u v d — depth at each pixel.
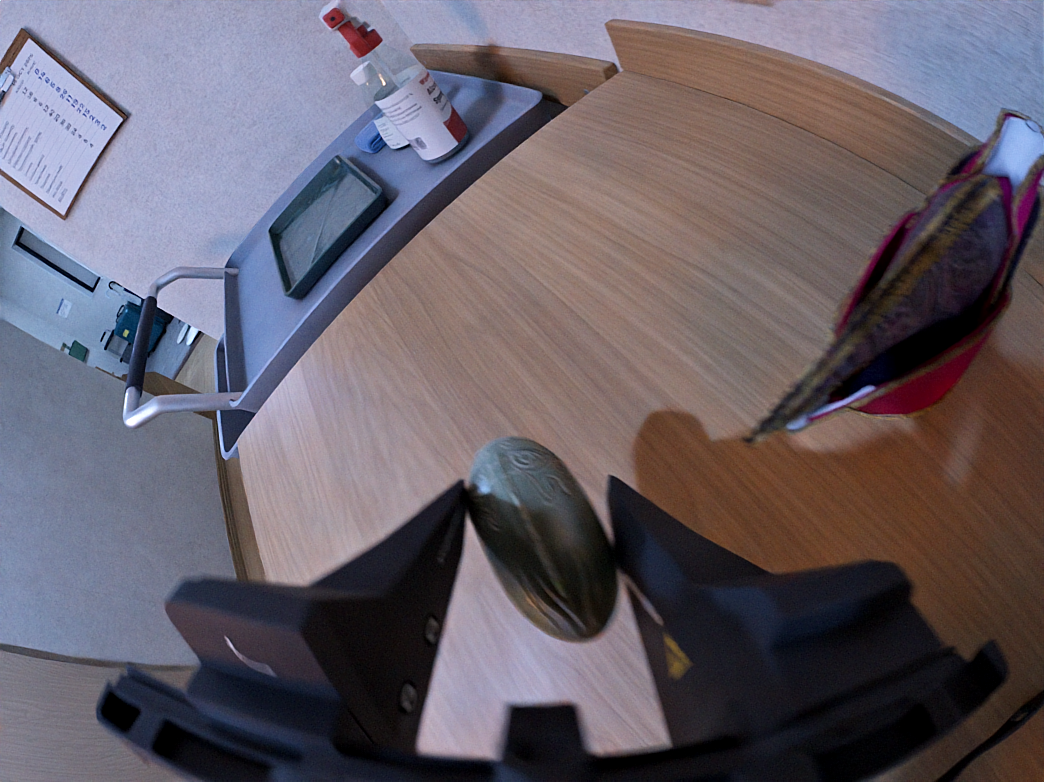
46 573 0.656
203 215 0.611
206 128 0.512
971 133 0.110
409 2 0.472
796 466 0.154
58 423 1.009
